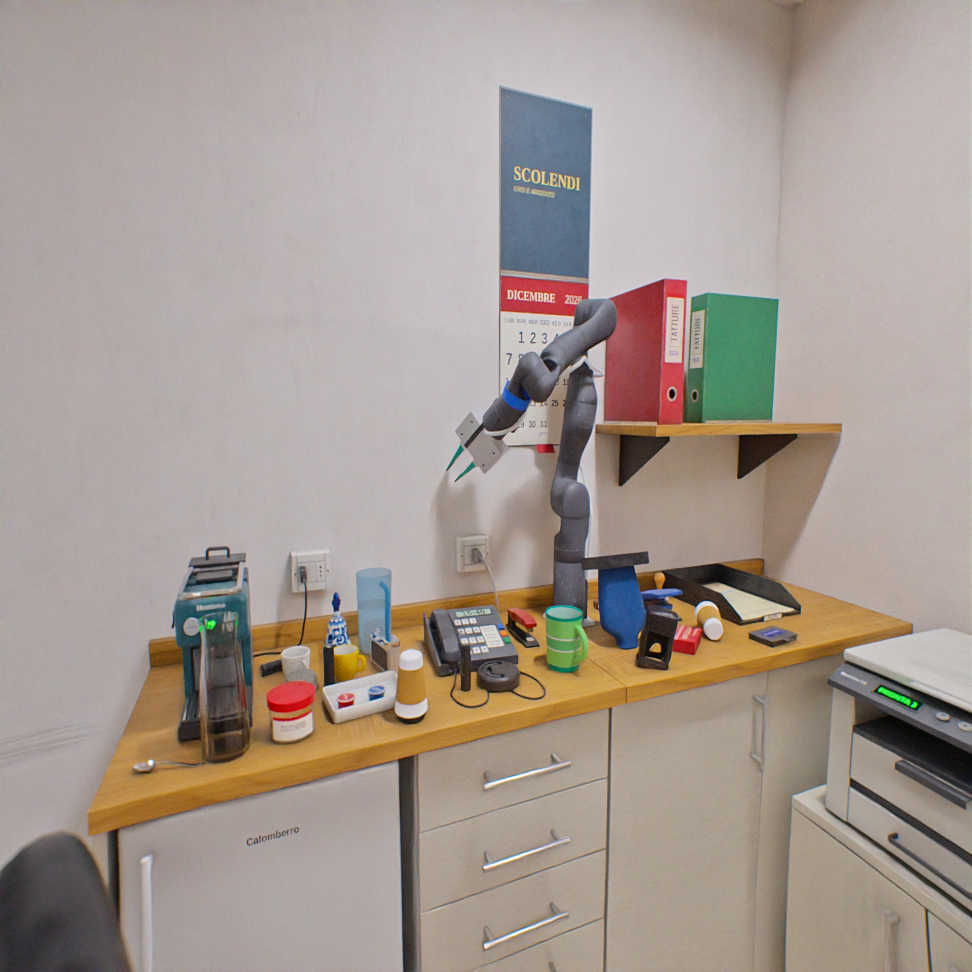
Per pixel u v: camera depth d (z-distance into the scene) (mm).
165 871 948
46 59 1205
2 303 1207
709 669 1346
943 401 1563
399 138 1479
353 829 1069
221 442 1389
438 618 1404
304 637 1485
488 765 1160
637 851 1342
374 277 1490
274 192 1378
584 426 1554
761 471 2103
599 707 1231
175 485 1360
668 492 1945
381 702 1143
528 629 1467
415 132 1493
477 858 1172
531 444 1714
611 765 1285
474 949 1192
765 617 1645
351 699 1128
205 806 966
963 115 1538
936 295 1571
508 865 1204
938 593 1594
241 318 1378
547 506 1766
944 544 1575
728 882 1476
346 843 1066
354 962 1097
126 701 1366
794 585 1993
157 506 1349
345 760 1020
